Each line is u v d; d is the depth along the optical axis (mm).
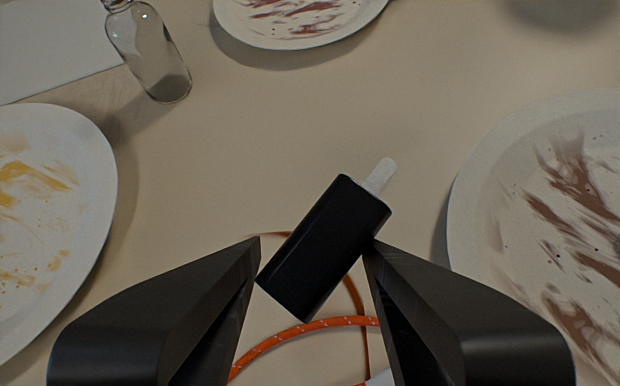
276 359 221
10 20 415
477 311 79
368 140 284
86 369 67
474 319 76
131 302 82
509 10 329
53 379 67
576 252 226
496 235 232
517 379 68
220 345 110
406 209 254
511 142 250
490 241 228
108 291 253
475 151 248
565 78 288
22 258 272
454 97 293
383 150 278
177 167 295
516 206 244
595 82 283
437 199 255
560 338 70
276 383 215
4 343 228
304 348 221
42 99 351
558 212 239
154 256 261
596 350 201
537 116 256
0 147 322
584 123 255
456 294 88
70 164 305
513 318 76
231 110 315
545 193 246
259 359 222
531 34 313
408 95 299
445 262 235
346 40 337
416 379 102
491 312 79
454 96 293
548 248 229
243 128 305
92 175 284
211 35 363
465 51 313
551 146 255
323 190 269
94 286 256
